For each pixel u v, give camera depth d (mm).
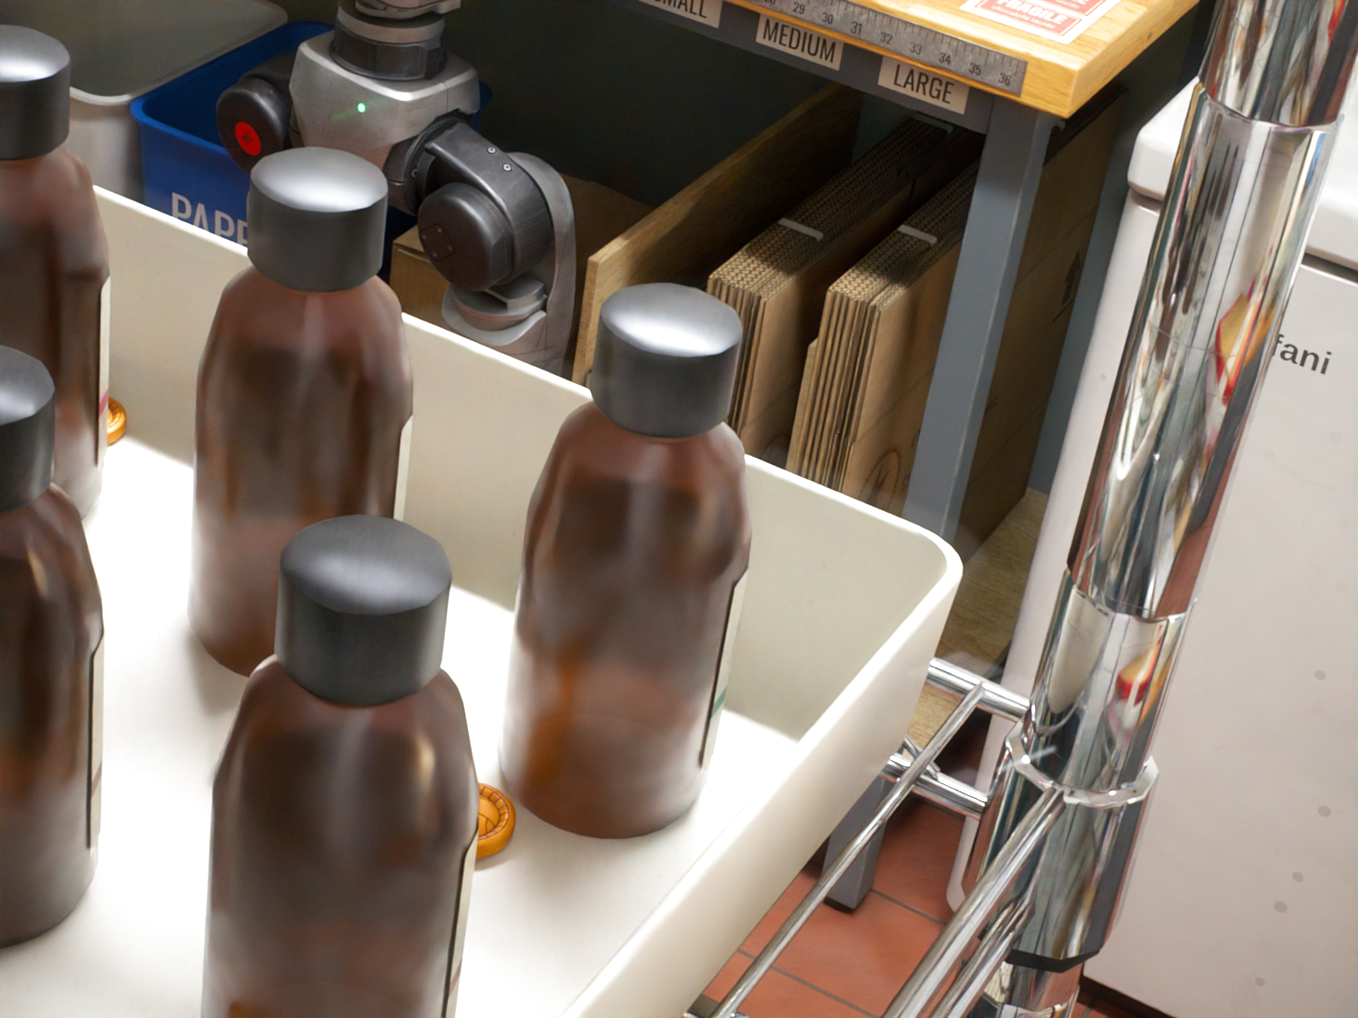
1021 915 513
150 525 528
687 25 2143
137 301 560
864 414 2223
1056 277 2633
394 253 2479
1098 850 508
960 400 2165
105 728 474
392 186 2110
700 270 2535
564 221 2138
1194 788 2243
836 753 449
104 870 444
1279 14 416
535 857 461
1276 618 2131
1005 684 2305
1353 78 429
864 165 2458
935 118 2566
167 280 554
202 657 495
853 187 2417
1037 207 2468
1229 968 2309
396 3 2017
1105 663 487
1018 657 2279
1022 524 2826
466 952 439
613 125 3004
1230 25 423
